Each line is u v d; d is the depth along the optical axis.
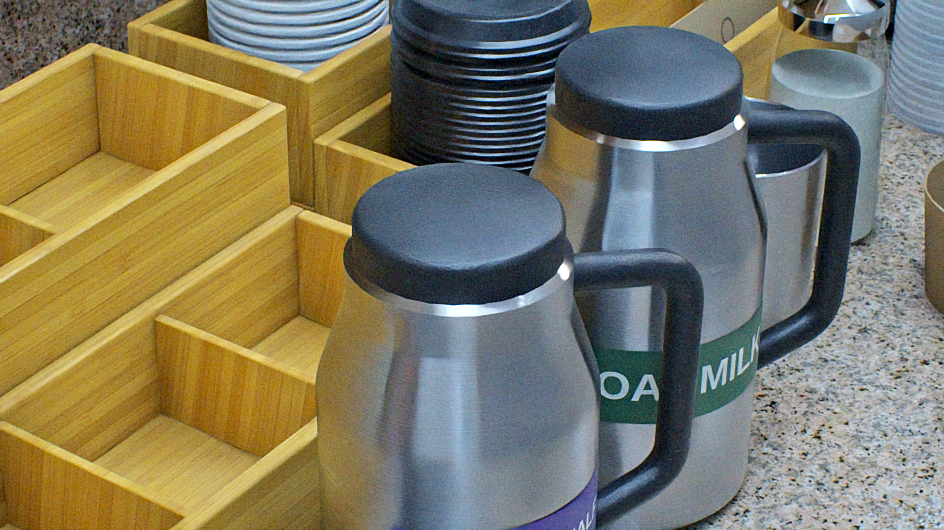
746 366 0.883
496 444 0.738
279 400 0.912
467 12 1.007
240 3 1.052
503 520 0.754
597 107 0.822
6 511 0.889
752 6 1.230
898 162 1.183
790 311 1.019
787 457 0.952
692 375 0.817
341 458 0.761
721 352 0.864
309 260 1.010
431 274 0.718
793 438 0.964
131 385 0.937
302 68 1.063
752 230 0.854
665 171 0.824
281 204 1.006
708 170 0.831
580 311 0.851
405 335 0.730
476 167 0.768
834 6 1.040
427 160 1.024
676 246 0.834
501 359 0.733
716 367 0.866
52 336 0.895
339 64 1.039
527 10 1.009
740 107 0.842
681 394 0.820
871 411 0.982
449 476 0.741
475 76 0.993
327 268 1.005
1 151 1.001
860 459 0.951
